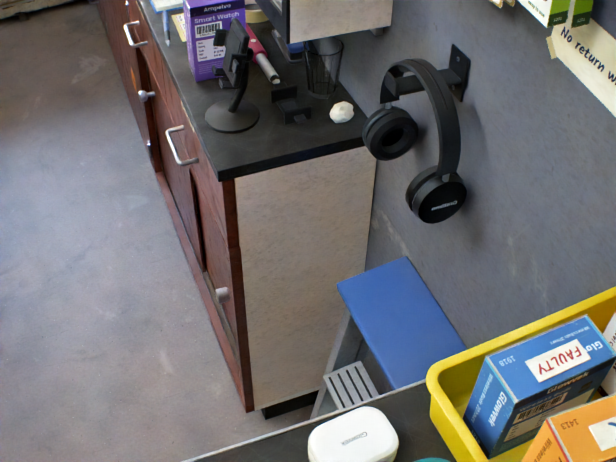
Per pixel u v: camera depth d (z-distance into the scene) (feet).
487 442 1.642
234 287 3.929
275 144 3.434
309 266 4.055
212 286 5.649
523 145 2.395
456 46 2.621
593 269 2.201
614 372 1.710
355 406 1.781
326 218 3.822
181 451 4.992
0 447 4.922
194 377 5.431
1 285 5.991
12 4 8.918
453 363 1.662
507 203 2.598
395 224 3.665
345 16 2.950
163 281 6.081
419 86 2.581
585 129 2.055
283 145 3.430
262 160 3.355
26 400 5.215
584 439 1.328
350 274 4.261
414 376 3.157
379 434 1.635
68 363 5.470
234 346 5.272
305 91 3.745
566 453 1.313
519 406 1.485
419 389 1.819
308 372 4.877
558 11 1.744
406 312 3.384
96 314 5.814
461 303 3.184
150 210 6.671
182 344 5.639
